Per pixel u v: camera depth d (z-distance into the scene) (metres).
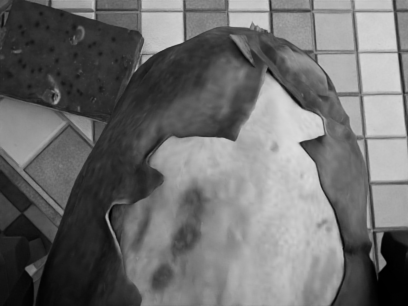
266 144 0.084
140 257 0.078
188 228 0.078
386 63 0.406
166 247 0.077
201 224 0.077
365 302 0.085
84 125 0.375
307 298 0.077
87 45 0.362
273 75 0.095
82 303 0.083
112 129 0.096
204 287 0.074
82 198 0.092
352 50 0.407
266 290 0.075
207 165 0.080
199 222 0.078
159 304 0.074
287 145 0.085
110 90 0.355
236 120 0.086
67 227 0.092
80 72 0.357
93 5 0.395
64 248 0.090
